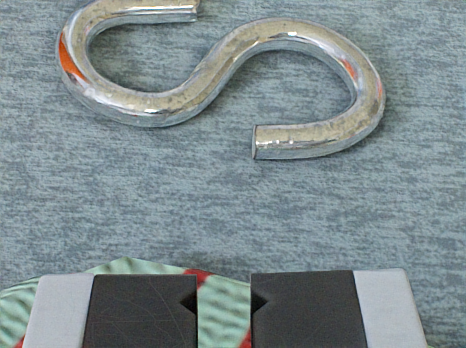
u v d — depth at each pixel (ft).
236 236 0.612
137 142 0.639
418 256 0.617
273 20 0.675
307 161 0.644
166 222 0.613
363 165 0.646
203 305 0.557
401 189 0.640
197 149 0.641
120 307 0.382
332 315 0.377
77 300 0.385
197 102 0.641
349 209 0.629
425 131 0.664
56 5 0.688
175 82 0.665
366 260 0.612
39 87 0.653
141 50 0.676
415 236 0.623
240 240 0.611
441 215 0.633
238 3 0.704
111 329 0.370
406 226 0.626
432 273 0.612
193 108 0.640
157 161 0.634
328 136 0.634
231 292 0.562
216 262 0.602
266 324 0.373
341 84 0.677
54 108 0.646
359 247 0.616
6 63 0.661
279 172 0.638
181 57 0.676
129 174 0.627
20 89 0.651
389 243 0.619
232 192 0.627
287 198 0.629
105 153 0.633
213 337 0.547
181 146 0.641
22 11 0.683
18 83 0.654
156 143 0.640
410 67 0.689
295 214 0.624
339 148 0.639
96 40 0.676
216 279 0.565
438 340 0.590
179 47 0.680
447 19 0.714
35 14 0.683
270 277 0.398
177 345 0.363
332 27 0.700
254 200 0.626
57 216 0.608
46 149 0.631
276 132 0.630
